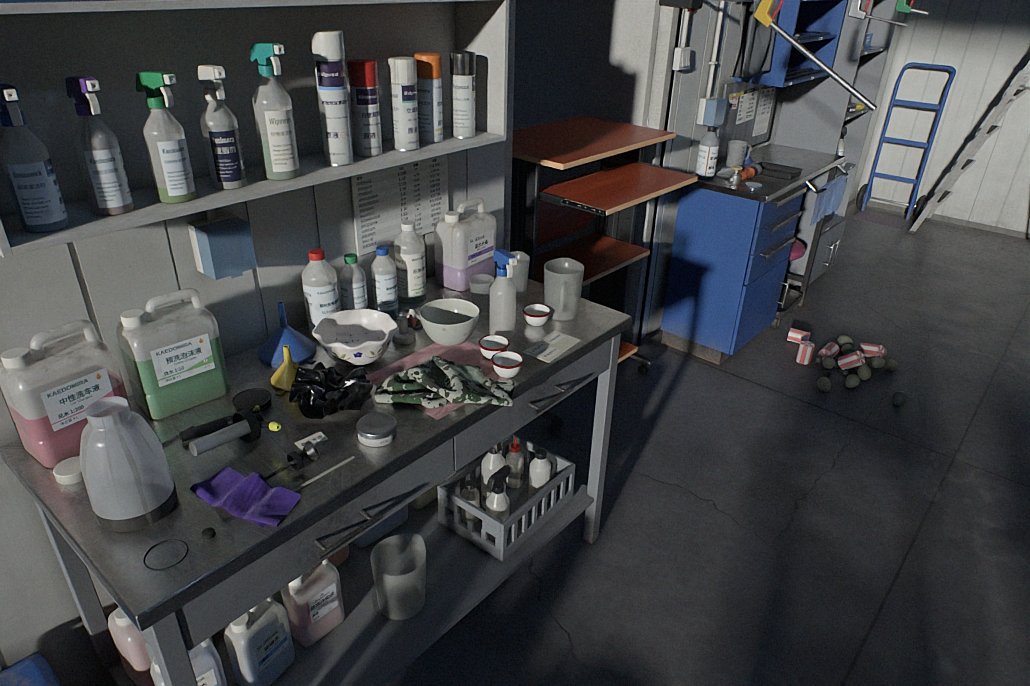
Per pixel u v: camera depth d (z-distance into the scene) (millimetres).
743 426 3004
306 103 1651
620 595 2184
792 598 2190
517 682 1912
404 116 1715
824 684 1930
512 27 2161
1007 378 3418
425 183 2062
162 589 1095
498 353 1698
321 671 1705
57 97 1266
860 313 4024
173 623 1130
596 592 2192
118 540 1184
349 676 1695
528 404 1751
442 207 2150
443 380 1630
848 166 4127
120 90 1340
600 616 2112
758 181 3198
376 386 1628
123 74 1335
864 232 5270
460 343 1793
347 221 1899
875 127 5635
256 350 1762
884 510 2559
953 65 5152
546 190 2559
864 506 2575
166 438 1434
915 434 2984
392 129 1751
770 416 3076
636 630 2071
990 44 4968
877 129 5630
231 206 1628
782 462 2792
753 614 2133
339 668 1714
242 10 1466
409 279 1980
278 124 1448
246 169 1574
